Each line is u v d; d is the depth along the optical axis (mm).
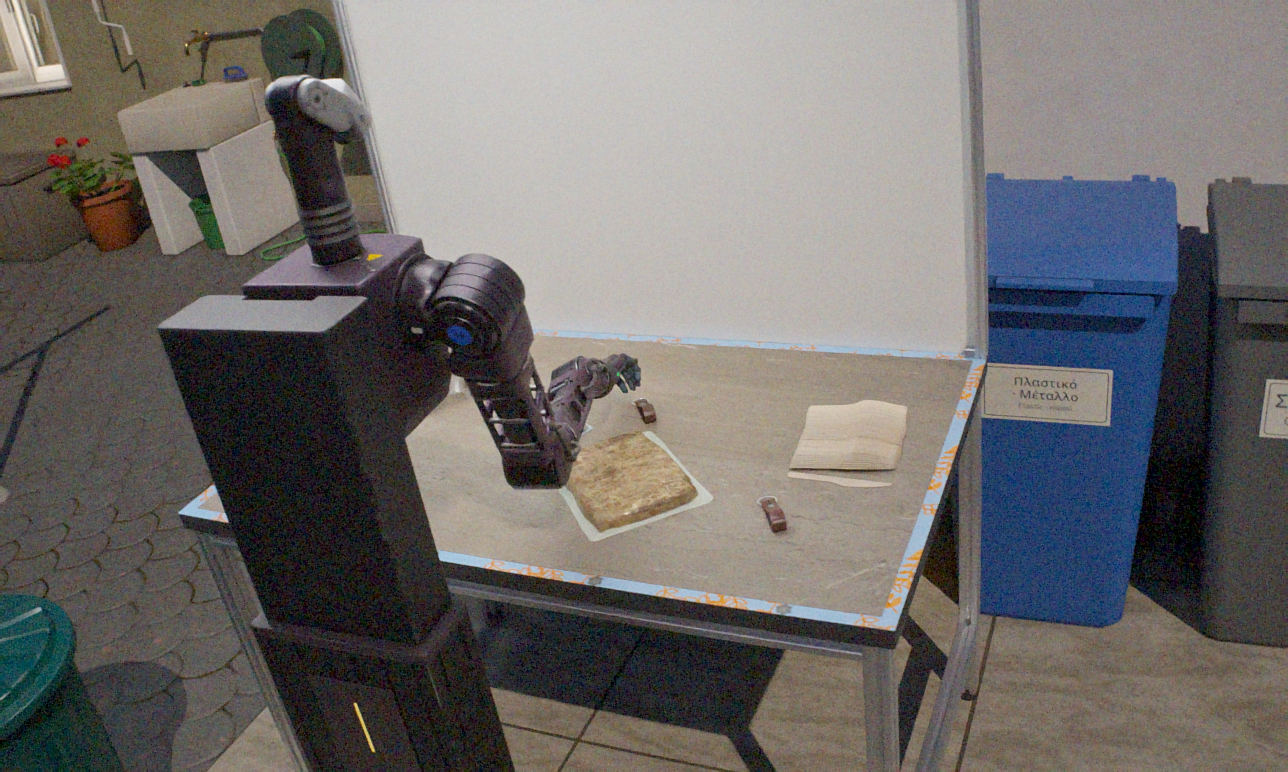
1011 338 2174
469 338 1271
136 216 6710
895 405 1863
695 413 1958
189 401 1233
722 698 2459
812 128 1925
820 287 2066
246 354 1165
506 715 2504
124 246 6328
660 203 2114
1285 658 2273
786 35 1863
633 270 2210
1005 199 2343
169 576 3191
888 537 1563
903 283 1996
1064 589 2438
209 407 1226
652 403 2012
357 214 6009
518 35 2060
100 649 2911
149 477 3757
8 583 3265
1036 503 2350
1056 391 2193
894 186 1916
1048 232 2151
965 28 1741
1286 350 1964
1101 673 2339
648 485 1729
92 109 6442
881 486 1675
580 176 2155
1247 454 2101
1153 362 2093
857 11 1796
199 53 5917
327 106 1229
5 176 6150
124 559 3306
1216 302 2034
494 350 1296
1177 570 2591
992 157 2660
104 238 6257
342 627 1332
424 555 1301
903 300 2012
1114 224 2143
